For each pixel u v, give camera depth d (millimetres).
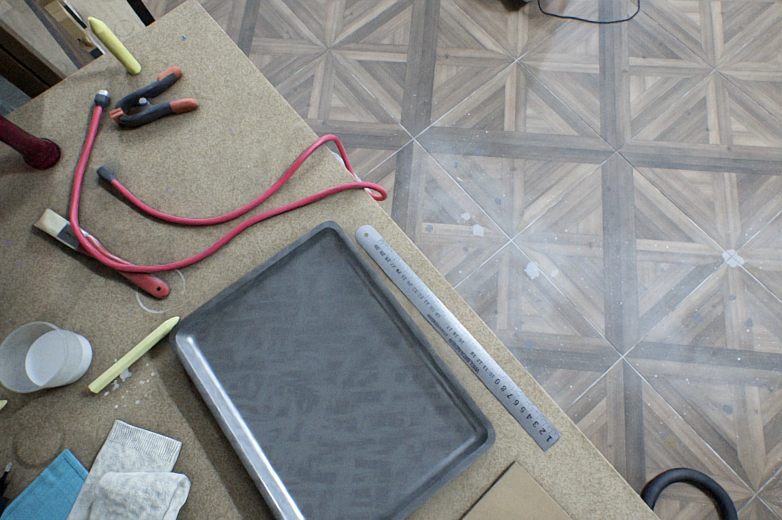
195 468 497
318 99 1600
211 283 549
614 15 1650
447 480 463
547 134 1538
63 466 499
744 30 1616
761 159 1490
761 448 1273
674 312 1374
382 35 1660
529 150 1525
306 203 566
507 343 1367
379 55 1638
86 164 596
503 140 1537
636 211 1459
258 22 1692
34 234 573
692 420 1296
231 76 623
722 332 1355
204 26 645
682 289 1391
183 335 521
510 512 471
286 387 514
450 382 488
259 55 1655
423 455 491
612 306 1385
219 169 588
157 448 496
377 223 562
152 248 563
